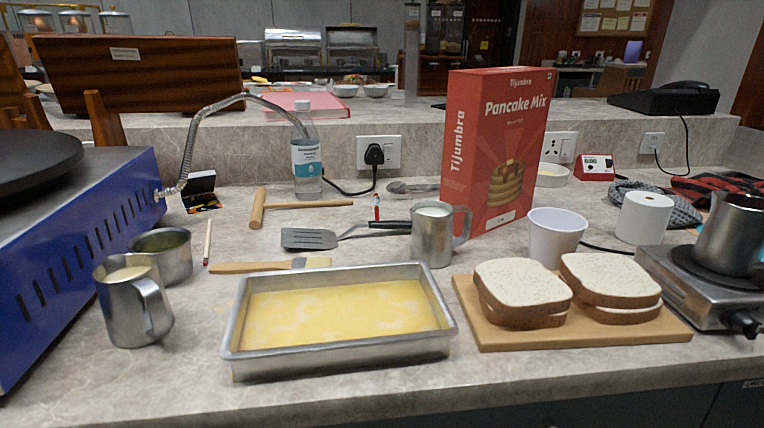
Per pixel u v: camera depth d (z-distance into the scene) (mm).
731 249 513
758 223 492
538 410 487
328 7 4801
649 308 502
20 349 416
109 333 476
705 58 1207
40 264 449
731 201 547
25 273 427
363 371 451
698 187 907
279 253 686
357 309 529
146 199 710
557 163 1092
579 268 548
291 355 432
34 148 575
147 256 499
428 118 1044
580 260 567
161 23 4645
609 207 882
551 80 723
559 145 1060
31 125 762
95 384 431
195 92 833
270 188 966
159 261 569
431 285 532
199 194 917
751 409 545
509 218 795
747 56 1086
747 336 476
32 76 4049
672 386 482
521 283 513
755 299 492
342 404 422
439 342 460
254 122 977
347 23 4900
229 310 546
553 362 466
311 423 428
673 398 512
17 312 414
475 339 491
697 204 876
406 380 440
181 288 591
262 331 489
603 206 887
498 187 734
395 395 427
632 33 5394
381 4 4863
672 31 1317
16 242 417
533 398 458
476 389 440
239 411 407
